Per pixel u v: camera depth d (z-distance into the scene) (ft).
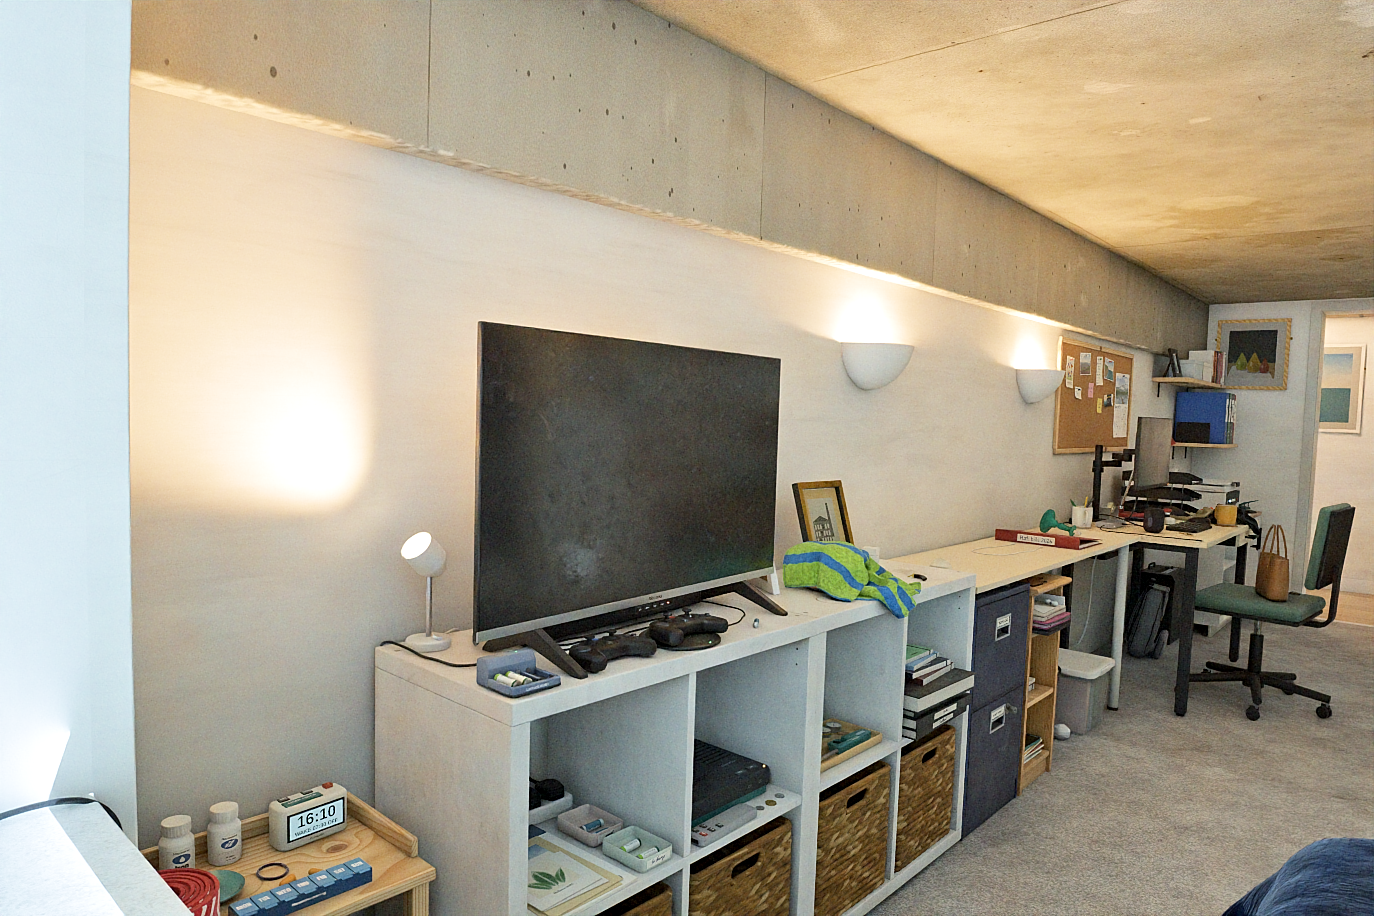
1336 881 3.566
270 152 4.313
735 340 7.125
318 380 4.578
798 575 6.753
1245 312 18.583
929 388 9.706
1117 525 12.537
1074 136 8.218
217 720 4.302
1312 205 10.326
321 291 4.557
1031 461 12.128
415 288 4.962
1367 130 7.662
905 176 8.687
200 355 4.138
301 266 4.470
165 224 3.986
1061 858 7.697
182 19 3.828
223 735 4.328
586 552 4.840
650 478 5.232
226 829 4.078
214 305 4.170
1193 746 10.486
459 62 4.886
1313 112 7.297
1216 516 13.304
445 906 4.405
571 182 5.545
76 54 1.974
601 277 6.003
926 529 9.875
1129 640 14.583
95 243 2.032
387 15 4.547
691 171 6.365
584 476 4.790
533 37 5.248
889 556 9.276
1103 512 13.655
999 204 10.404
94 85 2.006
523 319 5.538
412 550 4.767
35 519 1.979
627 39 5.814
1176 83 6.826
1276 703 12.204
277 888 3.779
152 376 3.990
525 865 4.094
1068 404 13.009
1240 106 7.248
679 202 6.293
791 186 7.283
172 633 4.123
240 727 4.388
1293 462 18.069
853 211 8.016
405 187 4.872
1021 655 8.727
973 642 7.831
